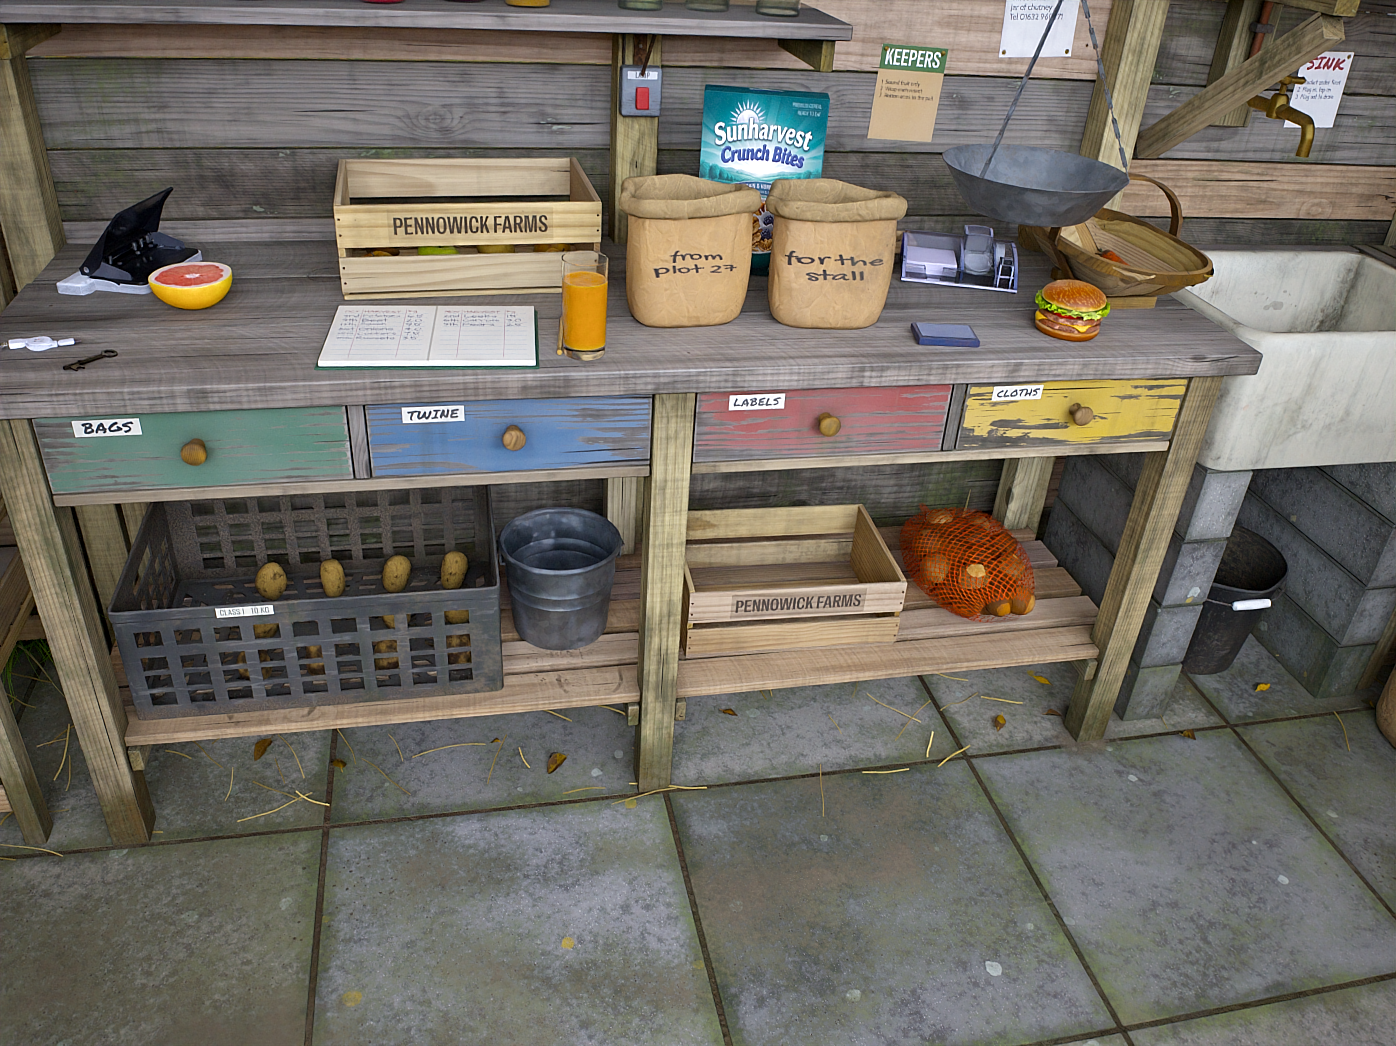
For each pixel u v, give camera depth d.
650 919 1.784
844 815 2.004
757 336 1.666
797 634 2.016
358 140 1.893
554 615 1.952
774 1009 1.657
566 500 2.360
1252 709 2.327
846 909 1.825
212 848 1.847
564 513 2.071
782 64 1.974
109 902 1.738
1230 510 2.014
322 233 1.963
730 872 1.877
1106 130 2.087
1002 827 2.001
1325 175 2.323
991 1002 1.688
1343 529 2.263
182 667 1.744
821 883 1.868
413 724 2.139
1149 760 2.175
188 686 1.763
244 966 1.659
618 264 1.910
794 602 1.975
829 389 1.660
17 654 2.234
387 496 2.098
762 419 1.664
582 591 1.936
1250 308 2.285
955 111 2.085
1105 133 2.091
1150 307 1.887
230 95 1.812
